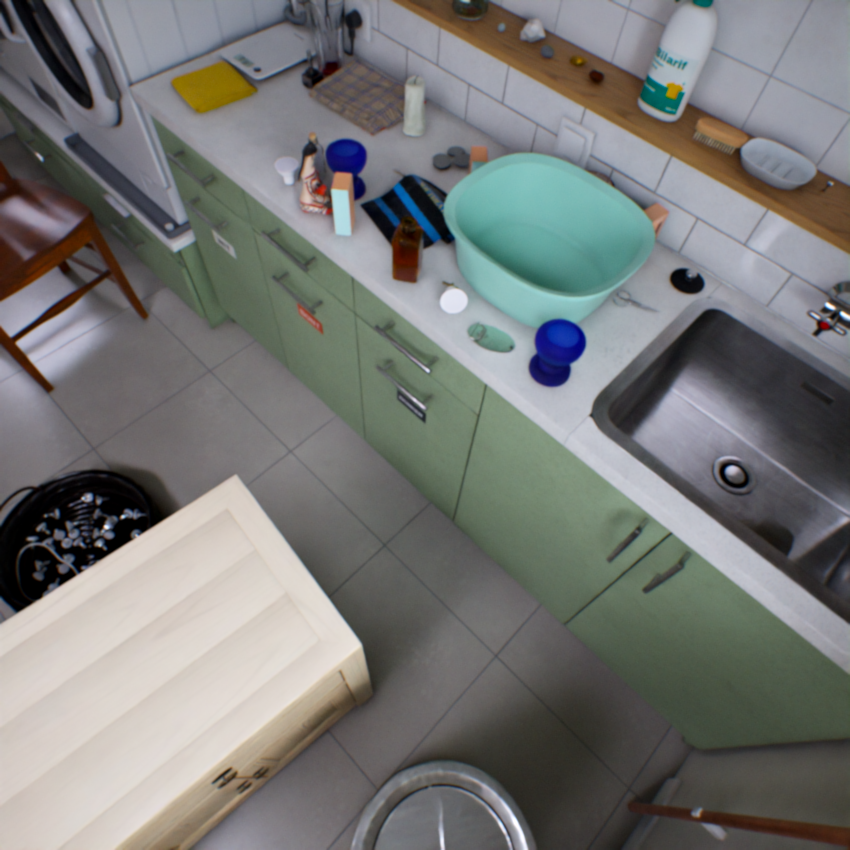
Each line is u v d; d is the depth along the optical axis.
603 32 1.190
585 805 1.493
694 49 1.006
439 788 0.992
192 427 1.984
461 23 1.268
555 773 1.525
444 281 1.148
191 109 1.397
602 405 1.023
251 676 0.950
